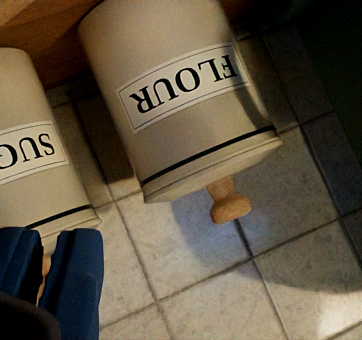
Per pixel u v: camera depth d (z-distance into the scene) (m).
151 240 0.626
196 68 0.448
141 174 0.474
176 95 0.445
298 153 0.672
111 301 0.610
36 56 0.516
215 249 0.638
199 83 0.446
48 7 0.430
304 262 0.656
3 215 0.433
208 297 0.630
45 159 0.454
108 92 0.474
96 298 0.152
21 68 0.469
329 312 0.653
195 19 0.455
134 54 0.451
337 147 0.682
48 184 0.449
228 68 0.458
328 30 0.572
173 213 0.635
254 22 0.683
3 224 0.432
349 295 0.660
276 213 0.657
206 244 0.637
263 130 0.461
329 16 0.563
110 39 0.458
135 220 0.626
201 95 0.445
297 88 0.683
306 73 0.687
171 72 0.446
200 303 0.627
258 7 0.651
